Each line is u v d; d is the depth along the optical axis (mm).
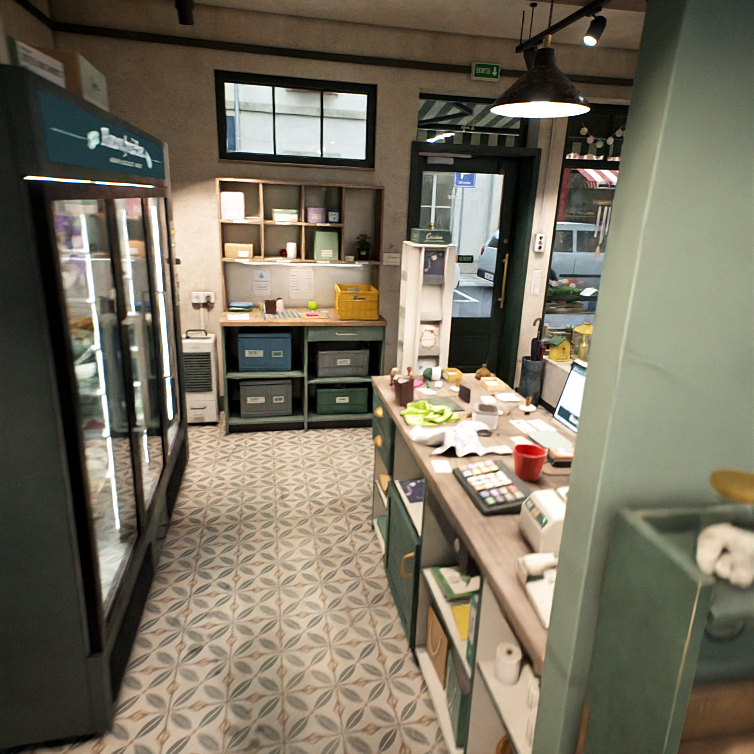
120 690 2069
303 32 4139
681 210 748
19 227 1437
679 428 854
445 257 2947
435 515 1878
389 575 2602
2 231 1433
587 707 945
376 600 2635
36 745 1925
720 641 878
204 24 4006
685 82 699
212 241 4431
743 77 712
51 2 3808
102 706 1899
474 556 1494
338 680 2199
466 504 1699
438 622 2075
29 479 1629
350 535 3127
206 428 4464
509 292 5253
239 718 2032
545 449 2036
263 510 3340
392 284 4823
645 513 848
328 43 4191
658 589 764
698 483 893
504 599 1310
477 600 1641
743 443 887
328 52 4208
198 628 2431
